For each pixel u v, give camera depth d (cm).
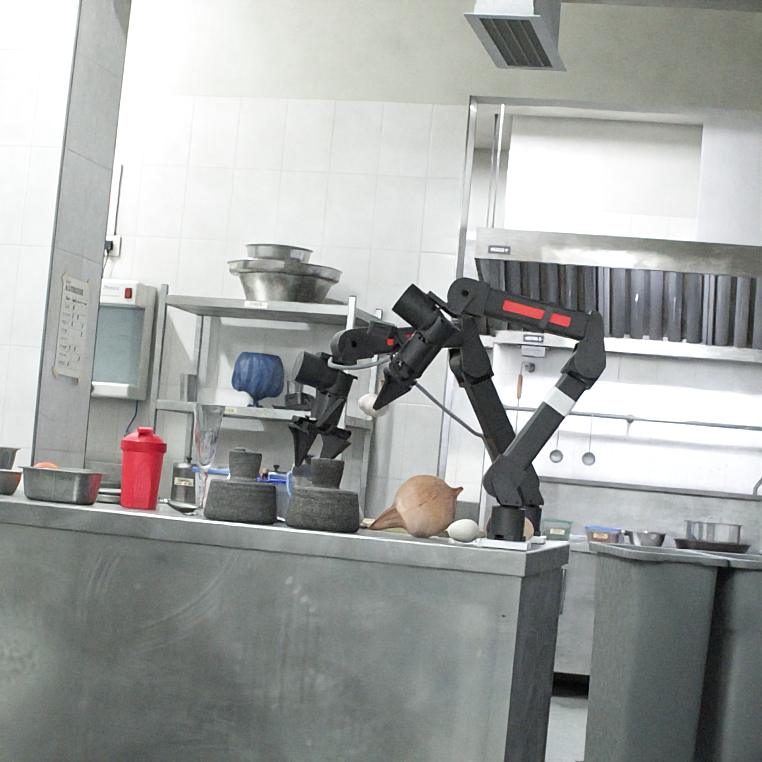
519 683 313.3
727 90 652.1
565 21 666.5
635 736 458.2
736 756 461.9
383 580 308.0
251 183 693.7
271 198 691.7
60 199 504.4
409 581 306.9
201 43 699.8
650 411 899.4
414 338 307.0
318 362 333.1
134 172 705.0
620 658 464.7
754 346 867.8
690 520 859.8
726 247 801.6
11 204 506.2
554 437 910.3
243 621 313.6
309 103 689.0
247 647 313.3
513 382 915.7
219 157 697.0
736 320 859.7
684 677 458.9
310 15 689.7
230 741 313.8
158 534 316.6
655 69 658.4
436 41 677.9
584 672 835.5
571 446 908.2
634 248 811.2
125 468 342.8
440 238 676.1
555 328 305.3
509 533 305.1
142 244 703.6
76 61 504.8
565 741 693.3
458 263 677.6
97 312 541.1
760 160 841.7
